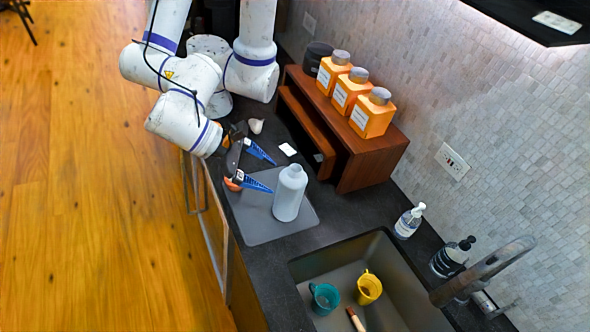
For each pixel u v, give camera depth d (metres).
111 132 2.380
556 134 0.728
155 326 1.542
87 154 2.201
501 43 0.794
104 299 1.588
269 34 1.071
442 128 1.002
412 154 1.138
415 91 1.067
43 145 2.193
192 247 1.853
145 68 0.791
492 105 0.846
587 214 0.707
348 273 1.200
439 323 0.963
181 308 1.616
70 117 2.419
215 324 1.590
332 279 1.173
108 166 2.158
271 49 1.114
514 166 0.827
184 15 0.825
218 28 1.593
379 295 1.063
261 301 0.852
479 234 0.961
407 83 1.091
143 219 1.926
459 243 0.872
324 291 1.094
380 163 1.119
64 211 1.880
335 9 1.363
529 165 0.794
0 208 1.829
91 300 1.575
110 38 3.294
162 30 0.795
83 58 2.974
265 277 0.900
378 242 1.153
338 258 1.139
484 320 0.916
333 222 1.069
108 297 1.597
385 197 1.185
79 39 3.187
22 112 2.376
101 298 1.589
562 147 0.723
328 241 1.014
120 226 1.871
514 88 0.788
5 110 2.362
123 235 1.836
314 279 1.162
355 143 1.040
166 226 1.919
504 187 0.863
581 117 0.681
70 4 3.665
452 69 0.929
